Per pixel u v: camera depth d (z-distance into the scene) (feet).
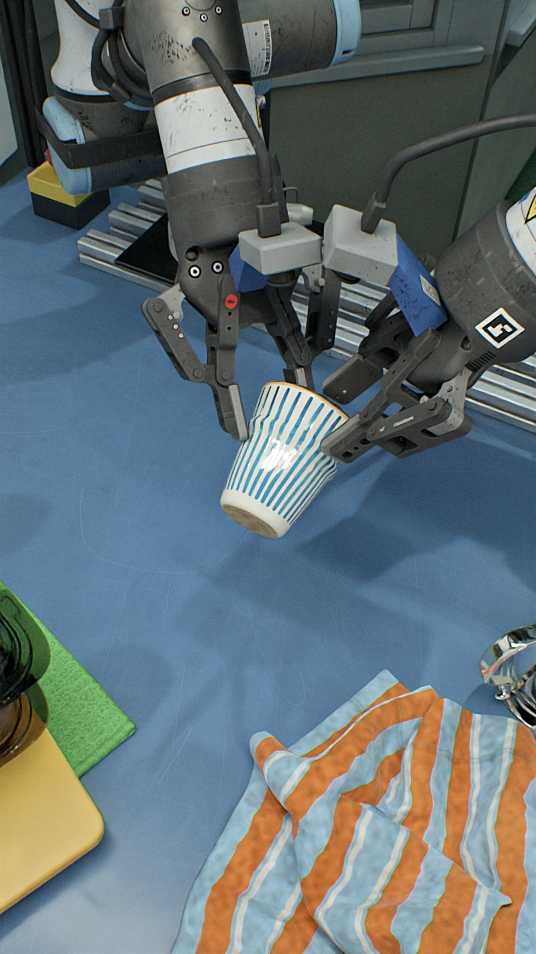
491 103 6.140
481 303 1.461
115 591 2.410
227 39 1.674
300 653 2.303
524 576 2.476
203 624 2.351
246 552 2.504
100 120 2.563
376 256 1.452
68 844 1.889
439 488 2.674
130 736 2.146
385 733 2.062
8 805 1.940
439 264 1.532
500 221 1.441
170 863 1.958
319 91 5.562
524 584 2.459
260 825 1.968
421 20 5.455
